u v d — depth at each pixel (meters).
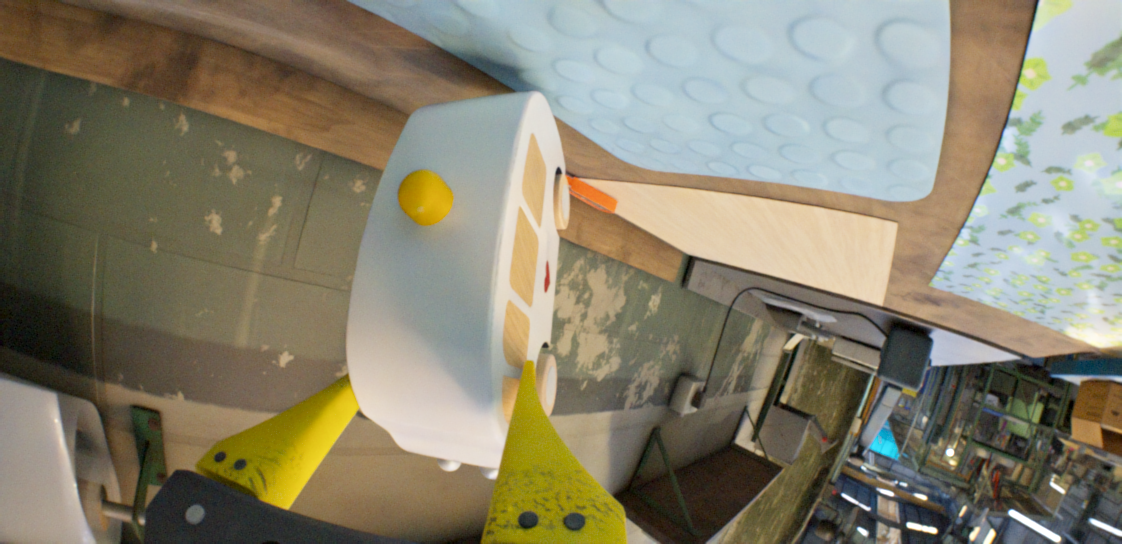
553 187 0.199
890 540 13.874
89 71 0.119
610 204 0.434
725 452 1.291
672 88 0.152
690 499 0.884
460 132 0.144
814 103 0.116
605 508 0.074
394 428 0.138
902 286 0.302
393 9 0.143
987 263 0.144
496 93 0.233
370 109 0.315
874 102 0.096
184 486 0.058
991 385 1.903
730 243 0.455
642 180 0.331
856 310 0.578
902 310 0.405
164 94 0.187
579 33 0.133
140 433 0.219
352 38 0.190
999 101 0.053
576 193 0.414
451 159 0.137
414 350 0.117
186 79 0.197
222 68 0.217
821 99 0.112
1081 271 0.062
